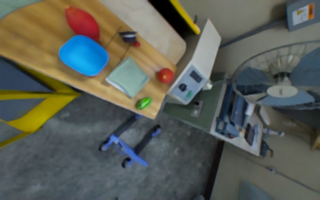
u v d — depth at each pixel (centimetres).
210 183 215.5
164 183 153.6
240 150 201.7
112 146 111.6
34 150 78.0
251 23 46.9
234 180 186.7
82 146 96.1
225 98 80.9
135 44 34.1
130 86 33.7
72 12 20.7
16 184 72.6
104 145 96.1
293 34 43.7
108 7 30.6
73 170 92.1
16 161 72.7
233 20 49.1
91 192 100.2
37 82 63.6
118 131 105.2
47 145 82.3
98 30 25.9
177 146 167.8
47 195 82.1
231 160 205.9
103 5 29.9
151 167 140.2
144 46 37.9
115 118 113.2
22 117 65.8
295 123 120.0
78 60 26.5
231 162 204.2
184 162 178.3
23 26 21.2
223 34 57.9
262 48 55.5
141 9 33.0
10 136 71.1
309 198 119.9
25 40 21.4
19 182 73.4
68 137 90.1
